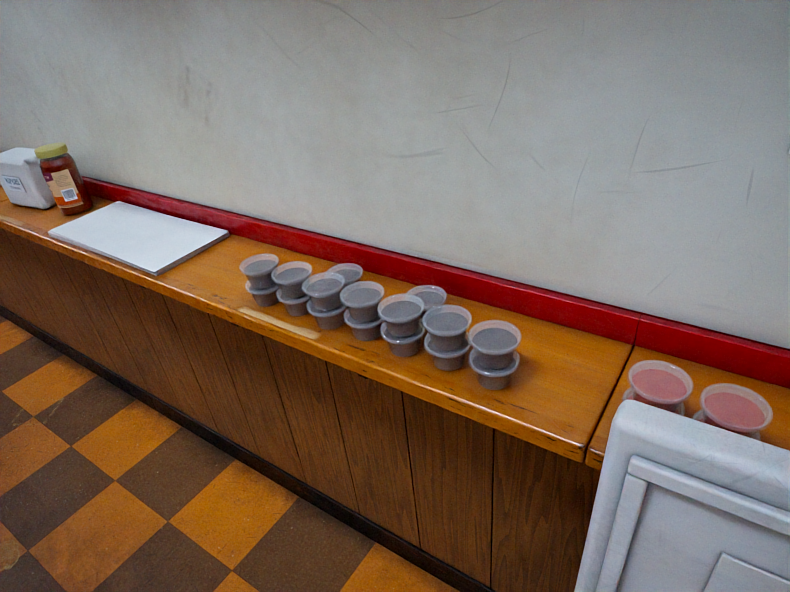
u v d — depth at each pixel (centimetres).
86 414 208.5
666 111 55.9
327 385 122.9
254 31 82.1
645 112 57.1
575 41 57.4
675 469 47.1
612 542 54.2
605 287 70.9
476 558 125.8
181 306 145.5
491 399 65.3
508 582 123.3
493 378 64.7
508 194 71.9
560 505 97.7
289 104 86.0
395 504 134.8
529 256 75.2
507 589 125.3
